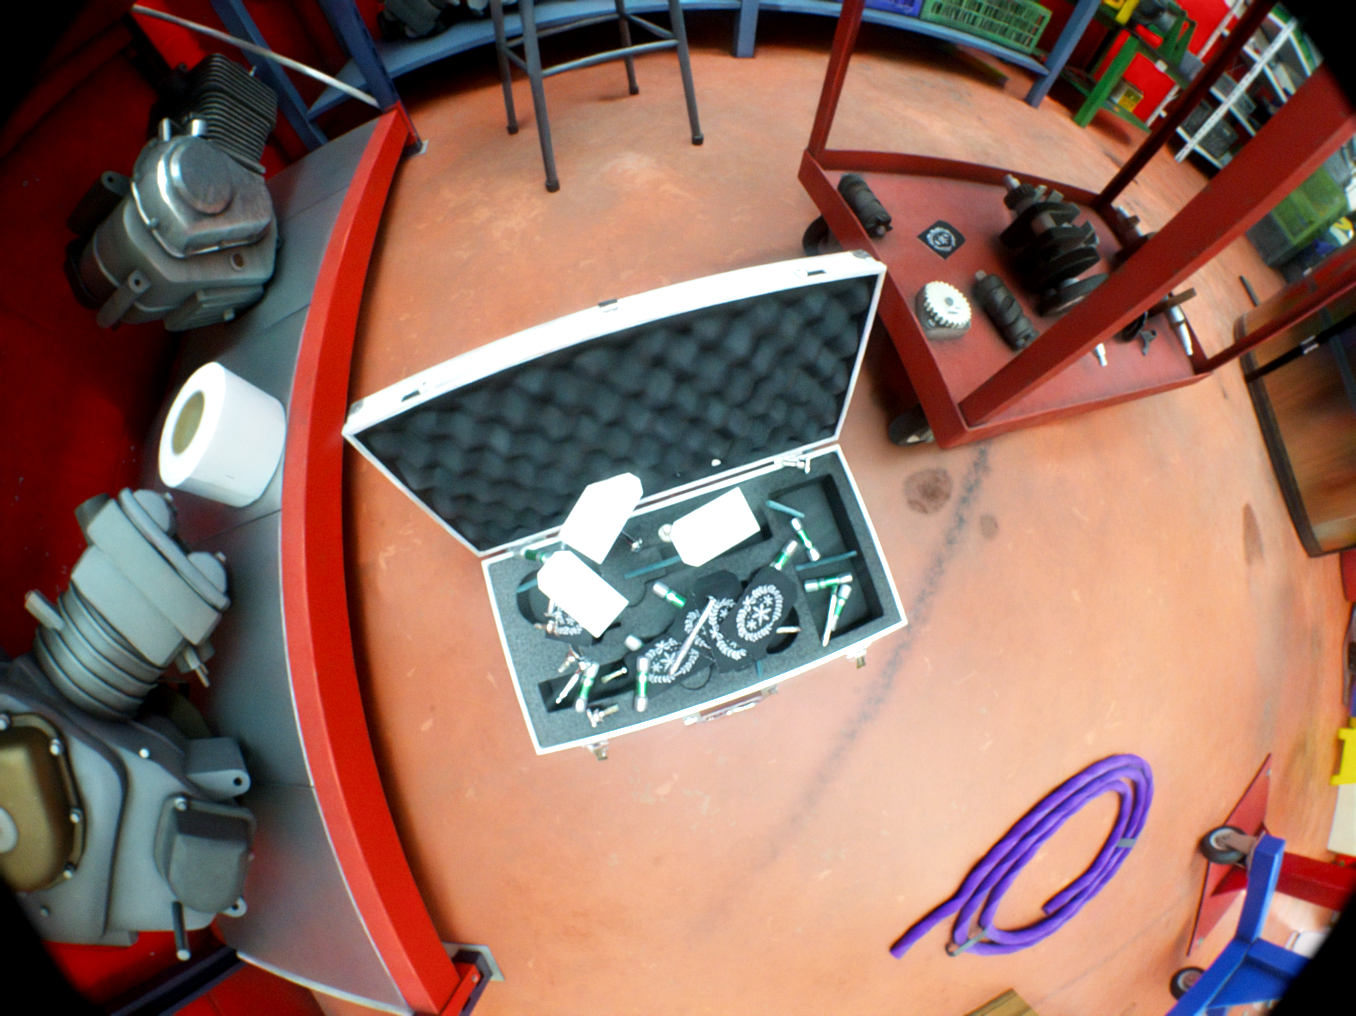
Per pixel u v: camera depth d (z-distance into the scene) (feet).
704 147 2.245
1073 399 1.289
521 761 1.412
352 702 1.184
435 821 1.325
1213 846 0.882
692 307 0.868
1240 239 3.065
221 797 0.667
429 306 1.927
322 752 0.981
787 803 1.373
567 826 1.347
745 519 1.454
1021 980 0.979
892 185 1.561
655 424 1.192
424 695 1.464
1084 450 1.733
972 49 3.433
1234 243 2.912
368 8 2.012
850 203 1.423
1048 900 1.129
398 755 1.393
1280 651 1.307
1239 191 0.185
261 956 0.658
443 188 2.204
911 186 1.568
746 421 1.305
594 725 1.242
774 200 2.102
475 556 1.609
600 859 1.312
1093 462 1.717
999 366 1.313
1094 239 1.381
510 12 2.197
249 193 1.056
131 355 1.093
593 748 1.266
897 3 2.184
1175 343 1.426
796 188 2.139
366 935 0.795
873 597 1.430
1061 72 2.765
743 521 1.452
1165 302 1.269
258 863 0.819
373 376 1.827
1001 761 1.371
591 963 1.163
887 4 2.214
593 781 1.398
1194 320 2.115
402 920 0.884
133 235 0.569
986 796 1.333
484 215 2.100
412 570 1.591
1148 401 1.836
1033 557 1.596
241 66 0.797
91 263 0.492
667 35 1.580
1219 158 3.120
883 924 1.194
